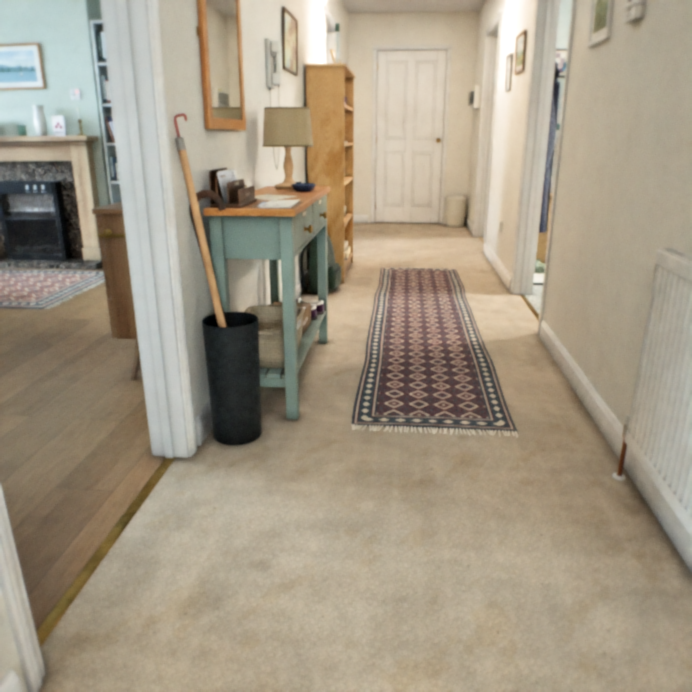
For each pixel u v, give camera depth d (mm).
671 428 1512
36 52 4629
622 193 2111
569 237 2783
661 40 1800
